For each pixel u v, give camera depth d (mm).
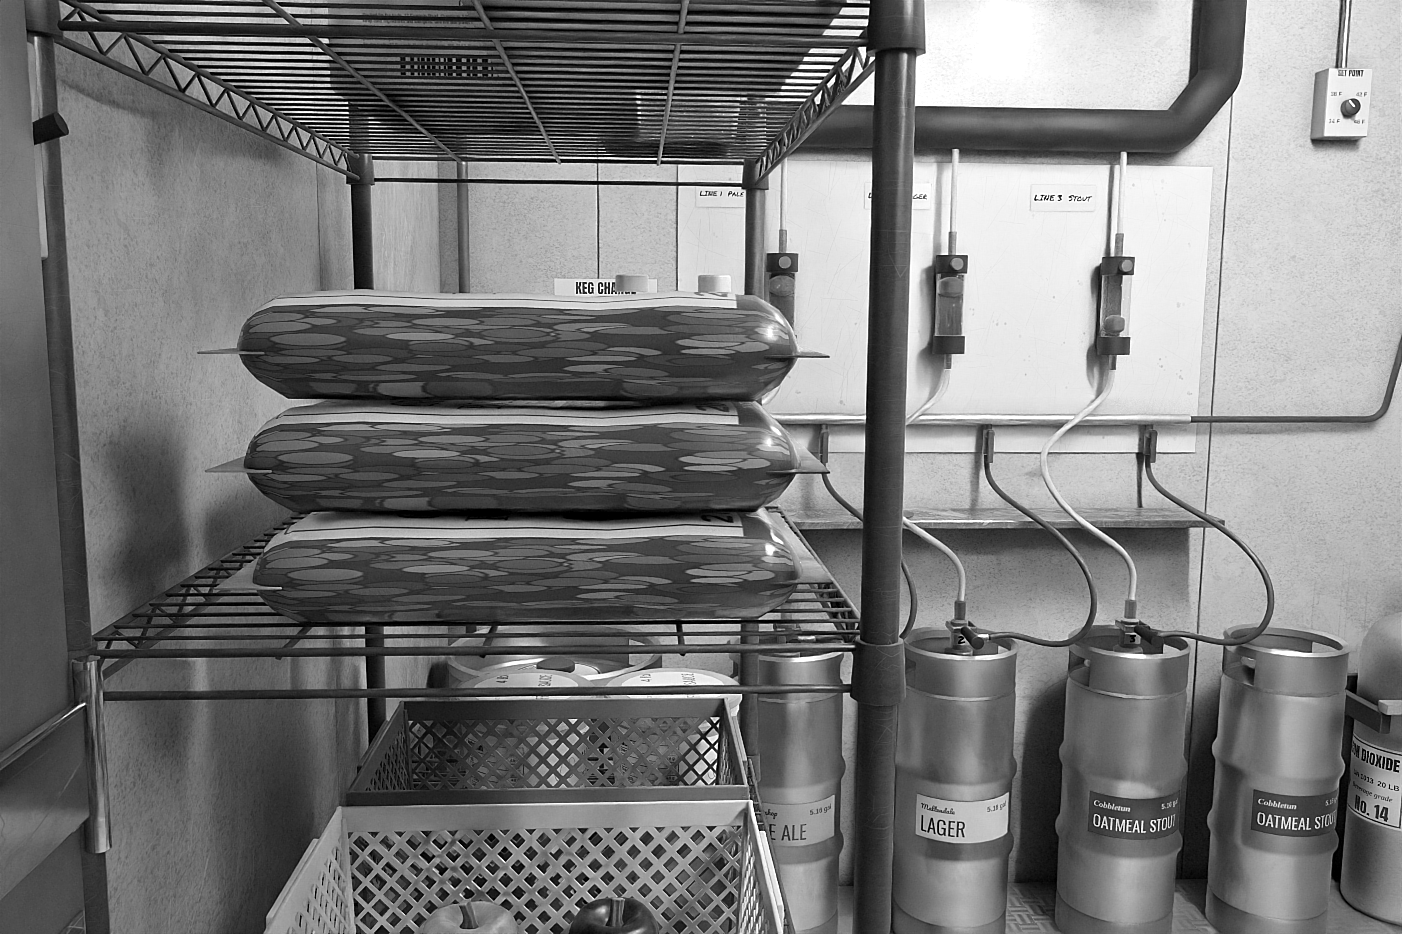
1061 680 2534
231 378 1131
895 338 739
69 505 728
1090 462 2474
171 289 985
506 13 786
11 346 545
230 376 1128
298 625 813
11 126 545
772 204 2361
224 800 1111
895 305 736
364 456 774
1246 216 2423
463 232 2300
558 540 798
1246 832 2317
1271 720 2266
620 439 786
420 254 2131
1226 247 2429
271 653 753
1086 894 2312
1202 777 2582
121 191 889
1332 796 2291
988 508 2468
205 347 1063
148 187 938
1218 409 2474
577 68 966
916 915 2295
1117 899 2281
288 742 1317
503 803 1145
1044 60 2358
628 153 1483
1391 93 2406
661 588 799
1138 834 2258
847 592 2482
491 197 2334
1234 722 2325
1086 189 2390
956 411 2438
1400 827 2388
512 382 783
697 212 2355
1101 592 2513
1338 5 2376
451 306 776
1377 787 2412
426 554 787
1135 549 2505
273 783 1262
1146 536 2502
